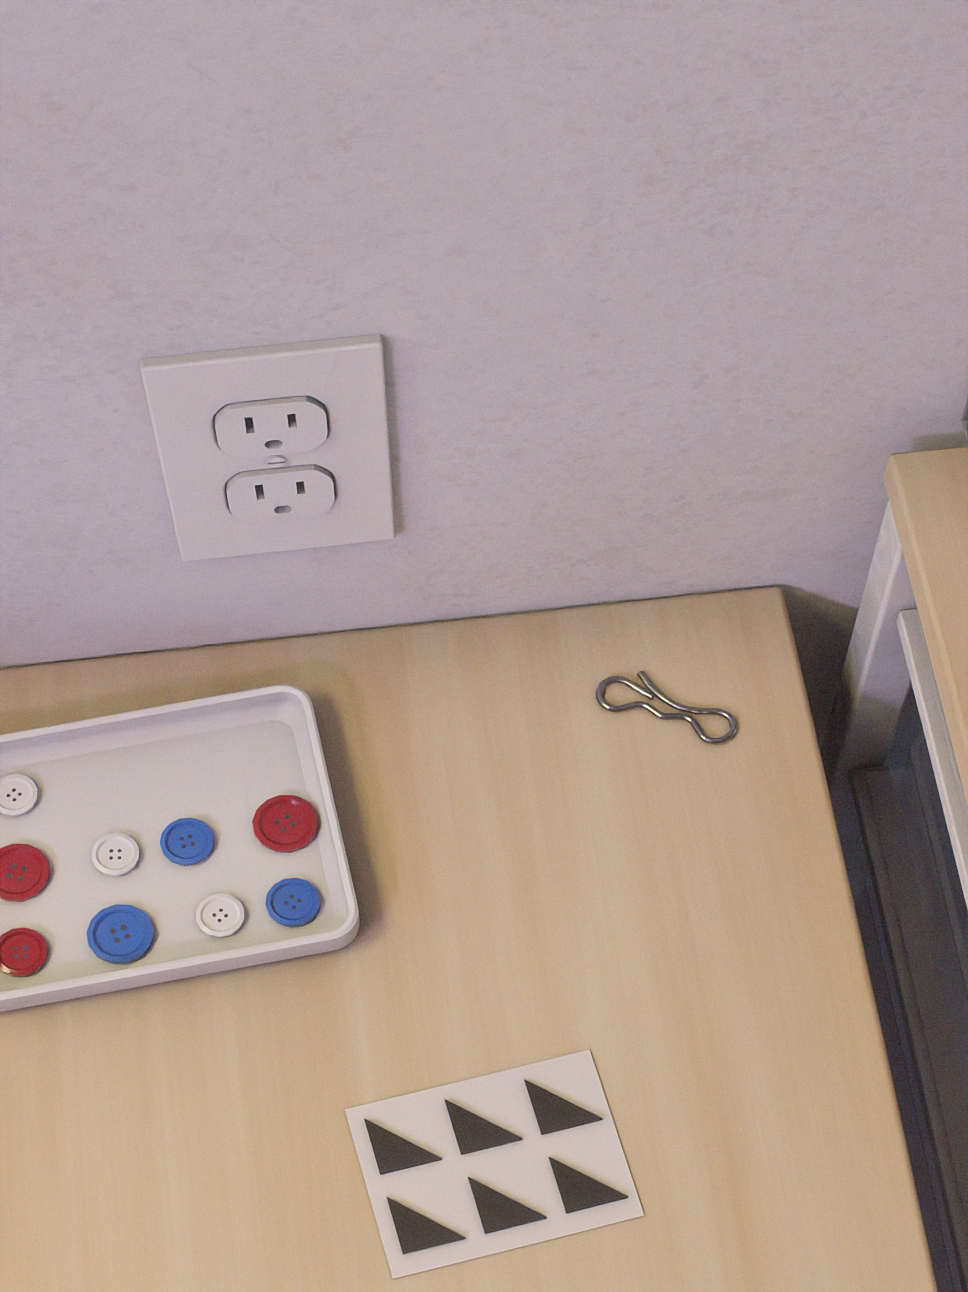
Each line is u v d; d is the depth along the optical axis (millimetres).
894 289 731
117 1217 766
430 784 842
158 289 688
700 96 642
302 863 823
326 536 810
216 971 802
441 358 735
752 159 668
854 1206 767
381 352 722
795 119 655
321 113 630
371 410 748
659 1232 763
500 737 851
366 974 807
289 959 810
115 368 719
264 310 703
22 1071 790
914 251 715
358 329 717
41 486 770
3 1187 771
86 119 620
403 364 735
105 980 790
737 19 616
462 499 808
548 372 749
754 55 630
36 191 643
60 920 813
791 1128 780
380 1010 801
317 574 839
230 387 728
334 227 673
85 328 699
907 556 783
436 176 659
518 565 851
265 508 787
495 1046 795
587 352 742
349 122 635
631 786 842
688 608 877
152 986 805
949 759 803
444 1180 771
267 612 858
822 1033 796
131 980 794
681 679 862
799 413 786
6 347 703
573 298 716
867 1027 797
